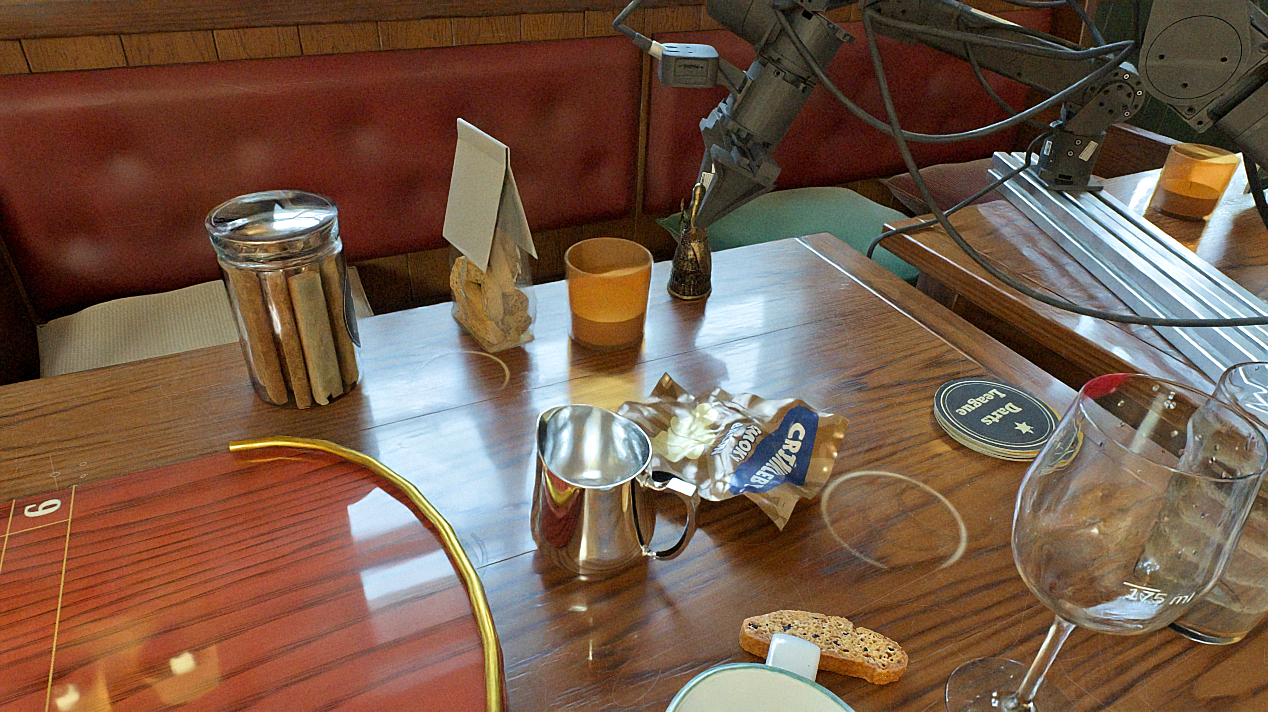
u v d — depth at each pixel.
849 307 0.777
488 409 0.620
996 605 0.481
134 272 1.131
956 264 0.866
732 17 0.672
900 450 0.599
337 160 1.175
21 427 0.580
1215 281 0.771
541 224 1.380
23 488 0.529
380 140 1.192
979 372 0.691
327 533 0.481
